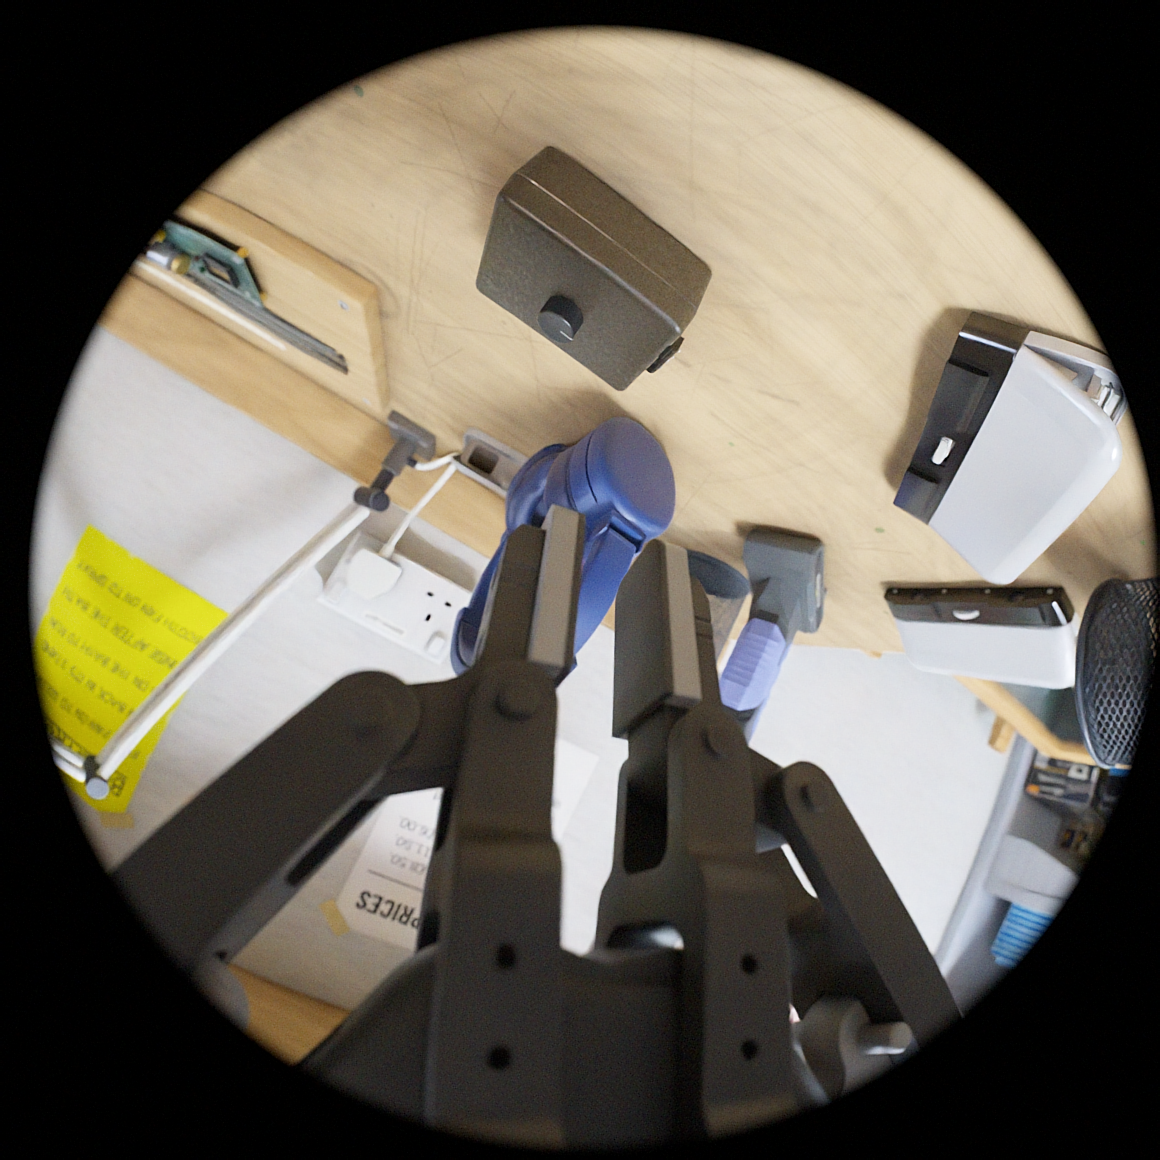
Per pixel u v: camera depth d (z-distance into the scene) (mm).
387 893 525
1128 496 157
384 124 170
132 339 444
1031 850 785
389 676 62
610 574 248
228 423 495
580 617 244
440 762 63
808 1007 74
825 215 137
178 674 397
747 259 165
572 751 605
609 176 159
